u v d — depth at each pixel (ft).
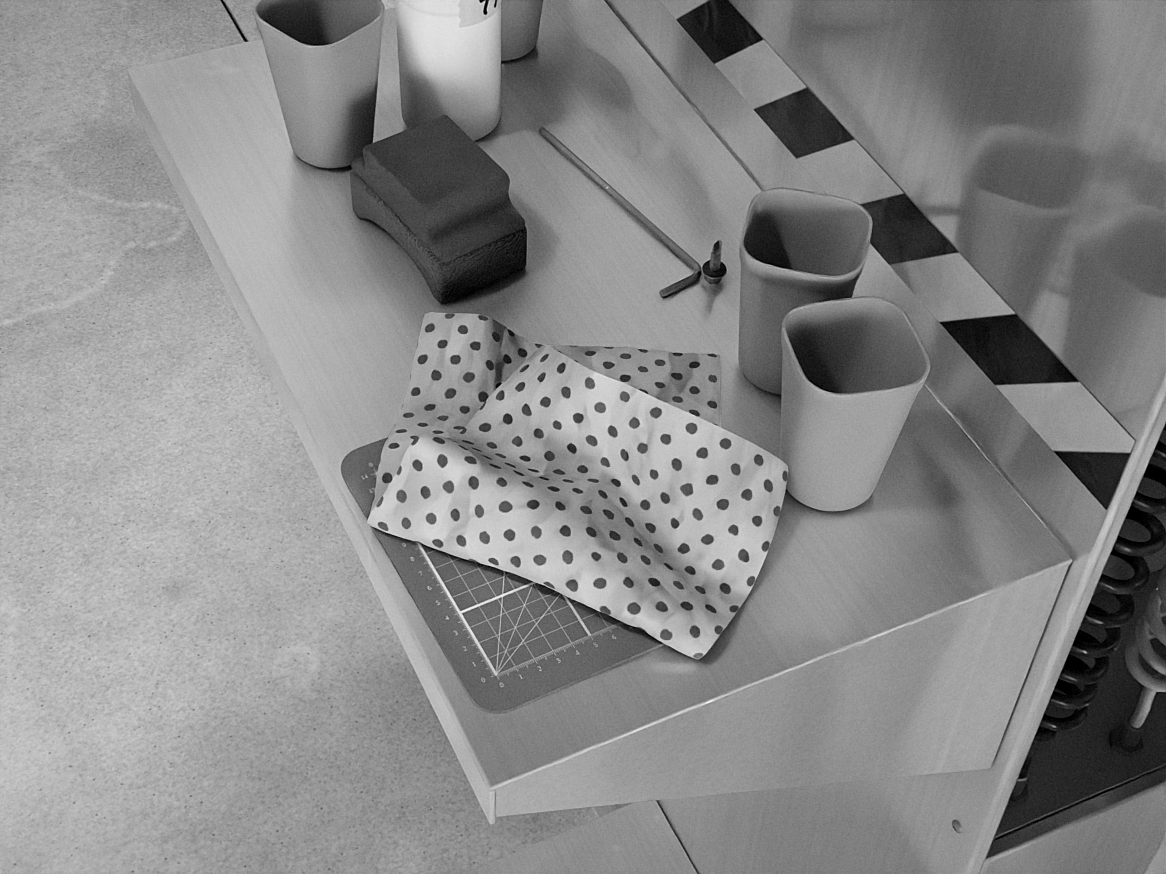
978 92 2.728
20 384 7.188
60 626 6.382
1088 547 2.833
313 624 6.417
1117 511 2.745
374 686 6.243
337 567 6.598
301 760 6.031
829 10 3.058
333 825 5.868
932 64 2.819
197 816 5.878
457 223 3.182
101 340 7.374
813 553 2.864
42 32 8.817
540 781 2.614
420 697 6.217
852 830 4.077
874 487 2.911
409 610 2.759
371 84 3.380
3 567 6.555
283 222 3.376
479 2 3.319
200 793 5.936
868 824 3.982
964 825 3.544
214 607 6.457
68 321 7.444
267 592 6.510
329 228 3.369
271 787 5.958
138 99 3.657
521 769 2.571
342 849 5.810
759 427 3.051
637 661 2.707
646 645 2.718
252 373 7.272
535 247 3.352
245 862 5.770
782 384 2.823
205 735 6.088
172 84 3.656
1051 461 2.852
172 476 6.879
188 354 7.335
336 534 6.706
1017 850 3.624
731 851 4.916
